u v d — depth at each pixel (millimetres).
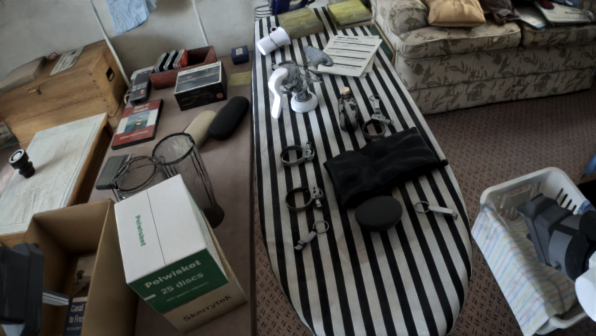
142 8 2065
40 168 1027
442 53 1693
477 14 1582
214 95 1066
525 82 1852
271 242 646
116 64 2479
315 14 1280
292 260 614
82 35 2390
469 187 1600
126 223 552
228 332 598
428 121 1947
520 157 1662
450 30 1655
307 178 738
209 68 1108
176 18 2410
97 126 1123
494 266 1211
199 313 586
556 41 1636
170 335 606
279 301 1386
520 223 1340
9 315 323
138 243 520
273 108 839
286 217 680
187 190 603
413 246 594
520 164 1633
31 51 2400
